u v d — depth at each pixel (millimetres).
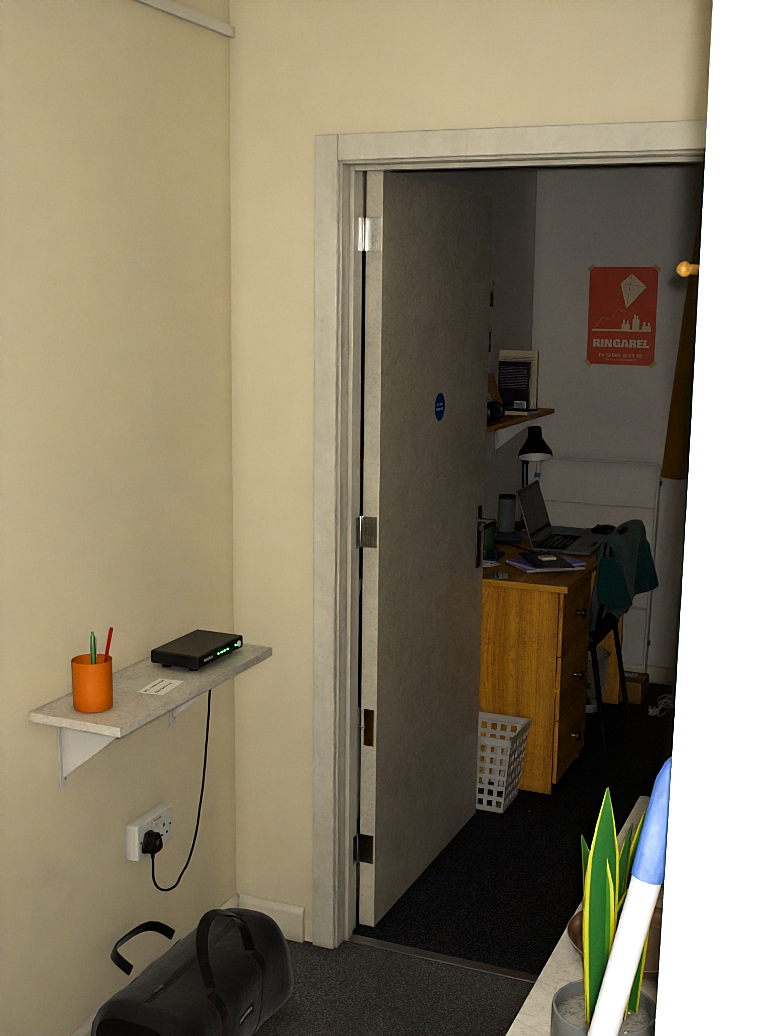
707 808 817
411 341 3224
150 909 2919
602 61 2610
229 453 3096
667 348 5275
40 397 2398
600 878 1450
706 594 795
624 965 942
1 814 2387
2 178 2246
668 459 5196
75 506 2529
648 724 4971
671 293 5233
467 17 2706
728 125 745
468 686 3892
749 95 738
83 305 2500
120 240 2598
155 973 2653
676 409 5145
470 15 2703
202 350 2938
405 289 3159
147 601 2805
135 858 2793
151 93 2657
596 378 5414
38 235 2353
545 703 4204
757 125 739
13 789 2415
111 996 2792
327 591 3048
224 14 2904
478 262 3657
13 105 2256
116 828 2760
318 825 3165
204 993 2596
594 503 5454
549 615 4149
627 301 5308
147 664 2765
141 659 2801
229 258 3019
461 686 3829
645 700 5272
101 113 2501
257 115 2938
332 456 2985
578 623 4352
